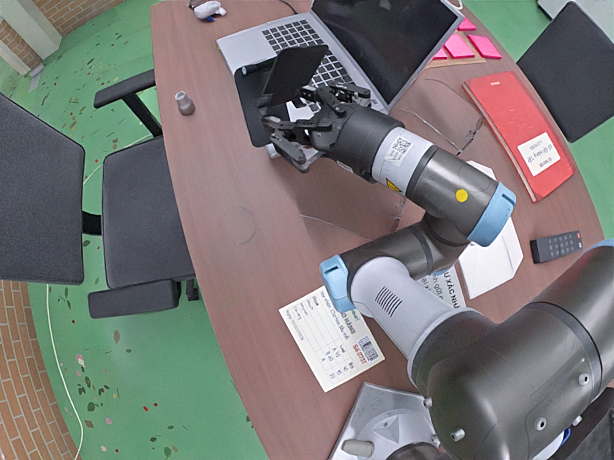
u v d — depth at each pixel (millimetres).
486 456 72
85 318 1124
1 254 359
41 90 1475
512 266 420
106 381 1058
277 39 509
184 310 1138
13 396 747
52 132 553
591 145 1317
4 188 385
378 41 411
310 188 455
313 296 418
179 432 1013
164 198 767
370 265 258
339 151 286
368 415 362
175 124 487
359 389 387
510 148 455
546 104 811
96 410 1019
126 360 1085
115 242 728
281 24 522
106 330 1114
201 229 443
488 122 482
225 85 504
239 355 401
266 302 418
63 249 557
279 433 372
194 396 1055
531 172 444
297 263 430
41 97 1457
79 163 666
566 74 650
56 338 1096
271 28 518
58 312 1127
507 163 465
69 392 1032
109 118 1363
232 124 484
